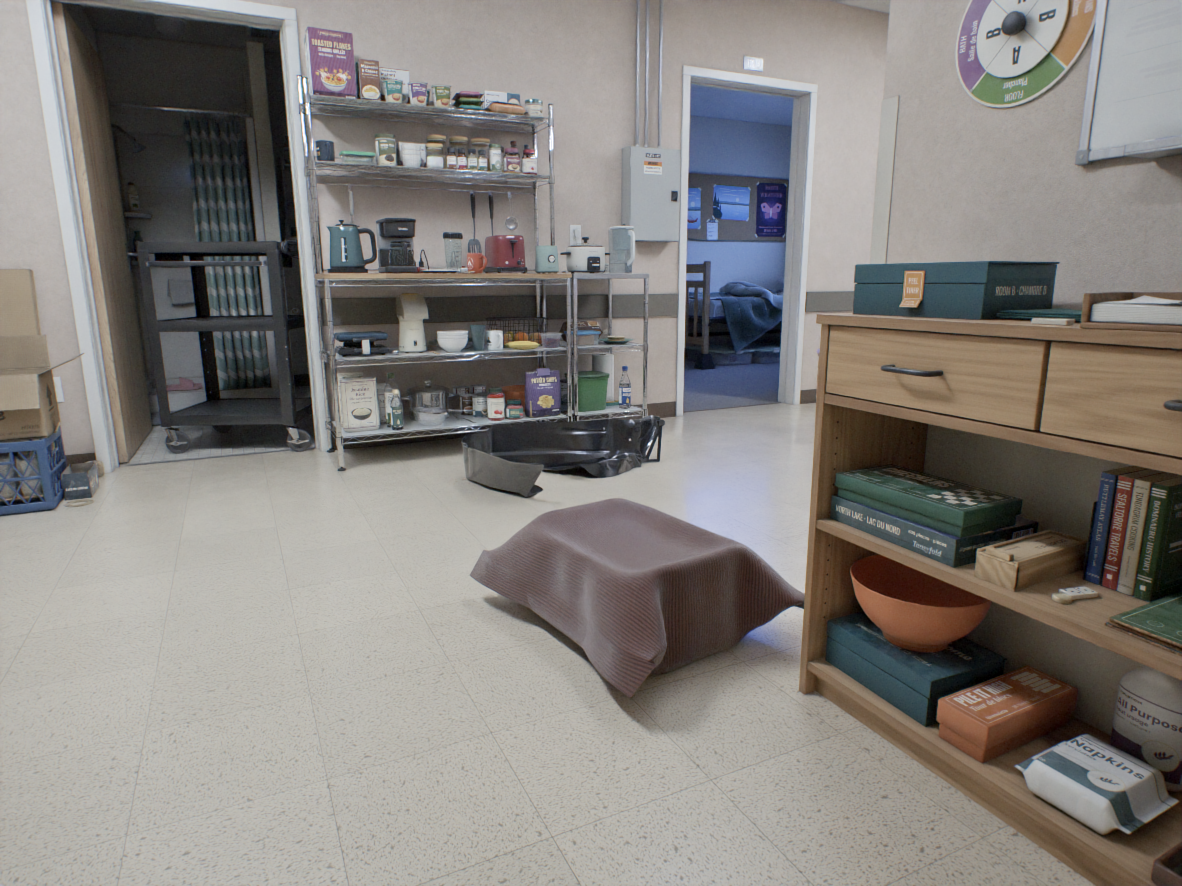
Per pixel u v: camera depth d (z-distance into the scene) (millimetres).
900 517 1322
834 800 1239
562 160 4078
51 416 2891
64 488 2954
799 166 4859
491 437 3392
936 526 1255
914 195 1557
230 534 2558
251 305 5096
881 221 1638
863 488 1387
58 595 2065
